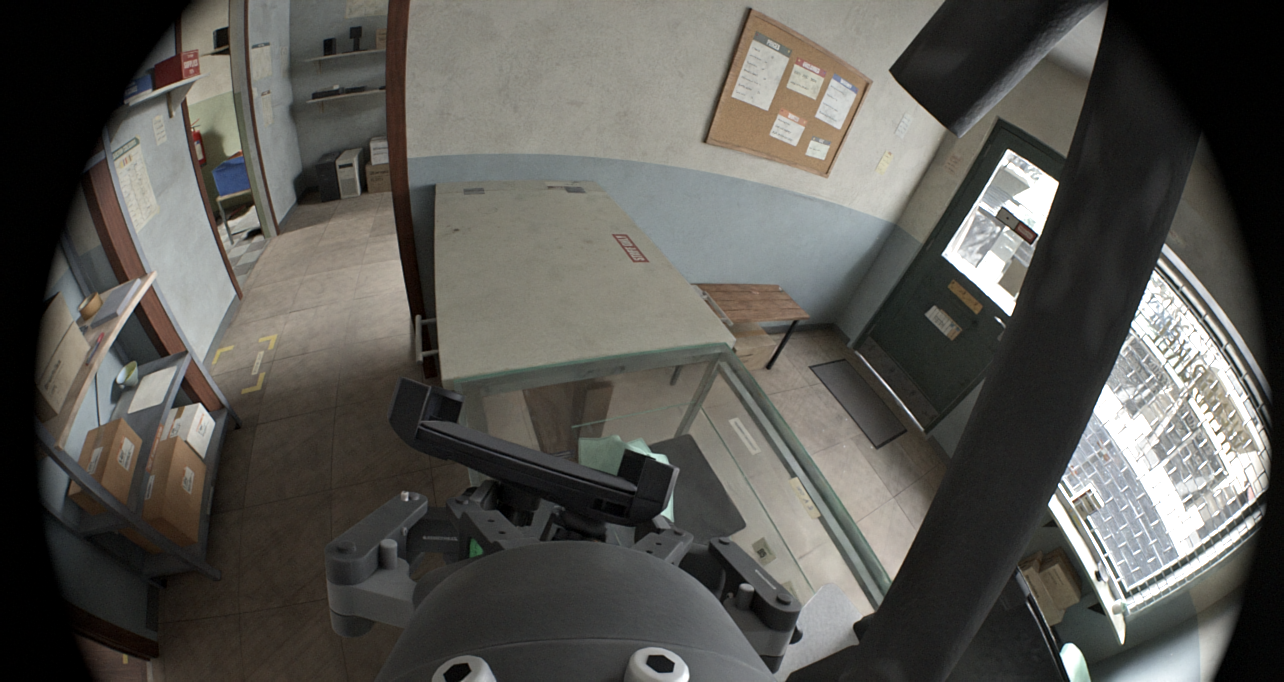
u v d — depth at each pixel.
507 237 0.904
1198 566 0.653
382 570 0.085
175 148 0.710
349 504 1.220
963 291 2.014
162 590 0.659
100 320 0.382
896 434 2.372
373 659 0.925
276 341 1.556
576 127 1.135
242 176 1.658
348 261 2.125
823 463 2.012
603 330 0.746
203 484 0.893
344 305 1.858
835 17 0.998
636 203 1.496
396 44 0.648
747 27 0.977
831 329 3.050
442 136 0.956
